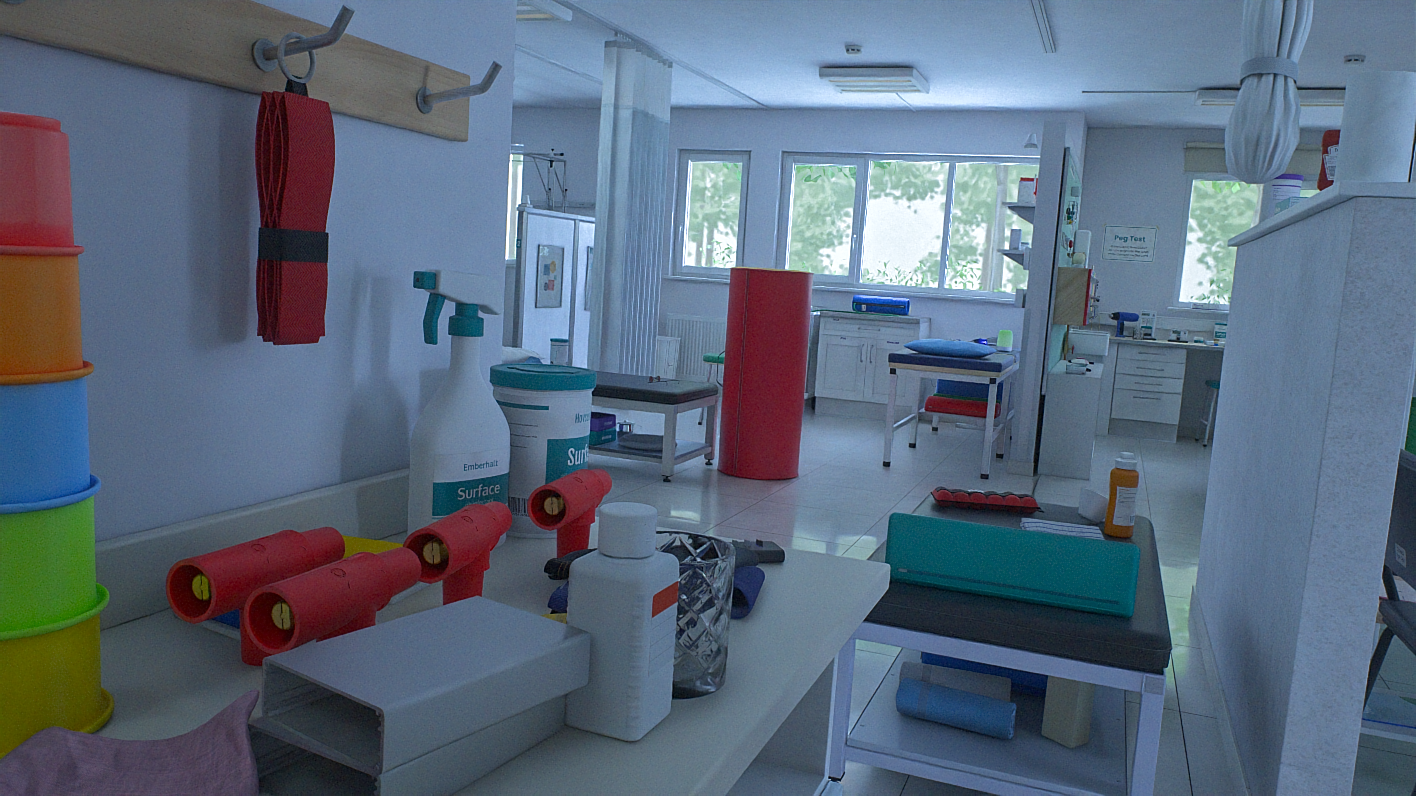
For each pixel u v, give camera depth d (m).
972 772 2.158
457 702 0.541
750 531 4.503
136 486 0.795
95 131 0.734
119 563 0.762
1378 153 1.954
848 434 7.515
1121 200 8.686
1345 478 1.878
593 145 9.493
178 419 0.825
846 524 4.748
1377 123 1.951
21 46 0.679
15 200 0.540
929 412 7.098
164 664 0.705
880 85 7.082
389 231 1.038
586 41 6.641
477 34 1.141
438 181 1.103
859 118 8.609
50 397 0.561
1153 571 2.486
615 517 0.634
